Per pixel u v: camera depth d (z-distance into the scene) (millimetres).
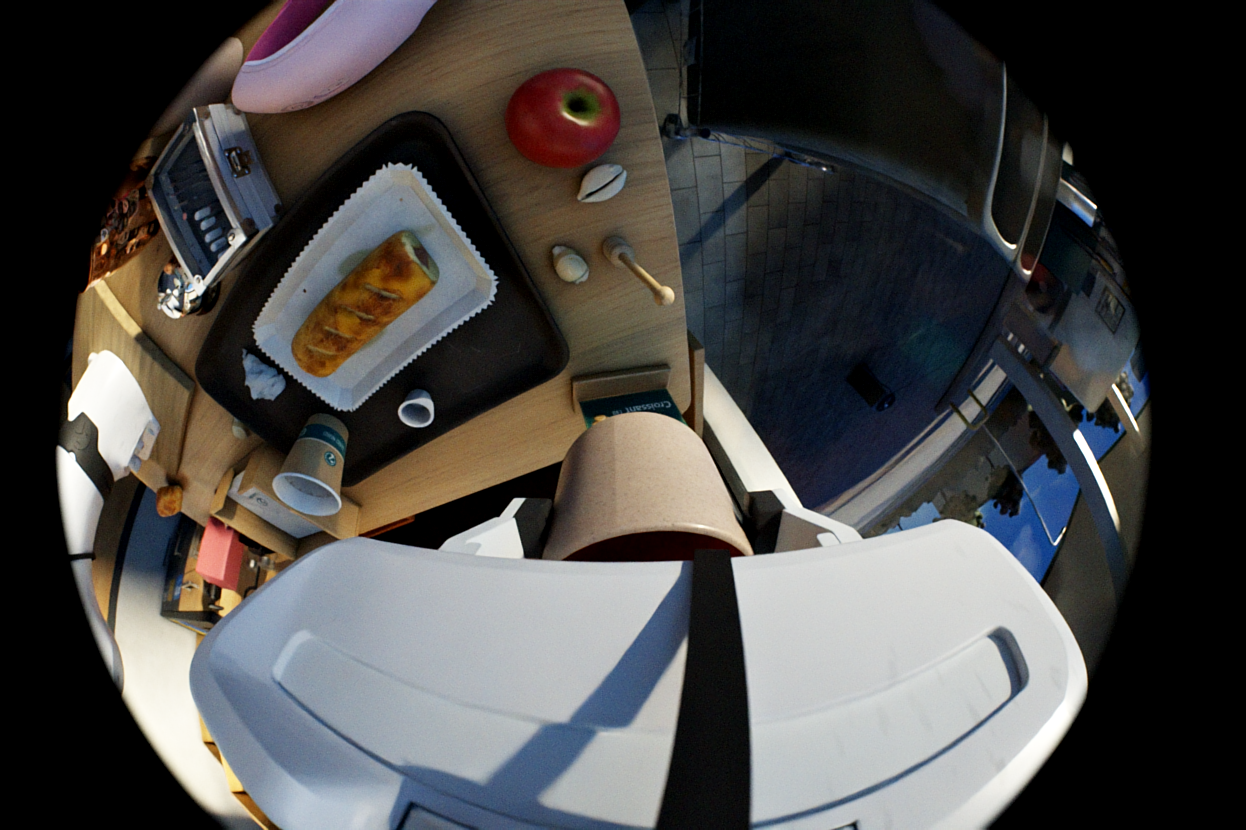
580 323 289
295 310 175
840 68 144
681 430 136
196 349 136
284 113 60
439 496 437
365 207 146
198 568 221
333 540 366
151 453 135
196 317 118
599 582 59
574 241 226
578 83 99
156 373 100
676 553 159
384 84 86
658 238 239
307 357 180
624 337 314
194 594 313
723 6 196
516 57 102
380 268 161
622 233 230
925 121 102
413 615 50
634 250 244
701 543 150
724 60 310
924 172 153
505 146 154
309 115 74
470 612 52
